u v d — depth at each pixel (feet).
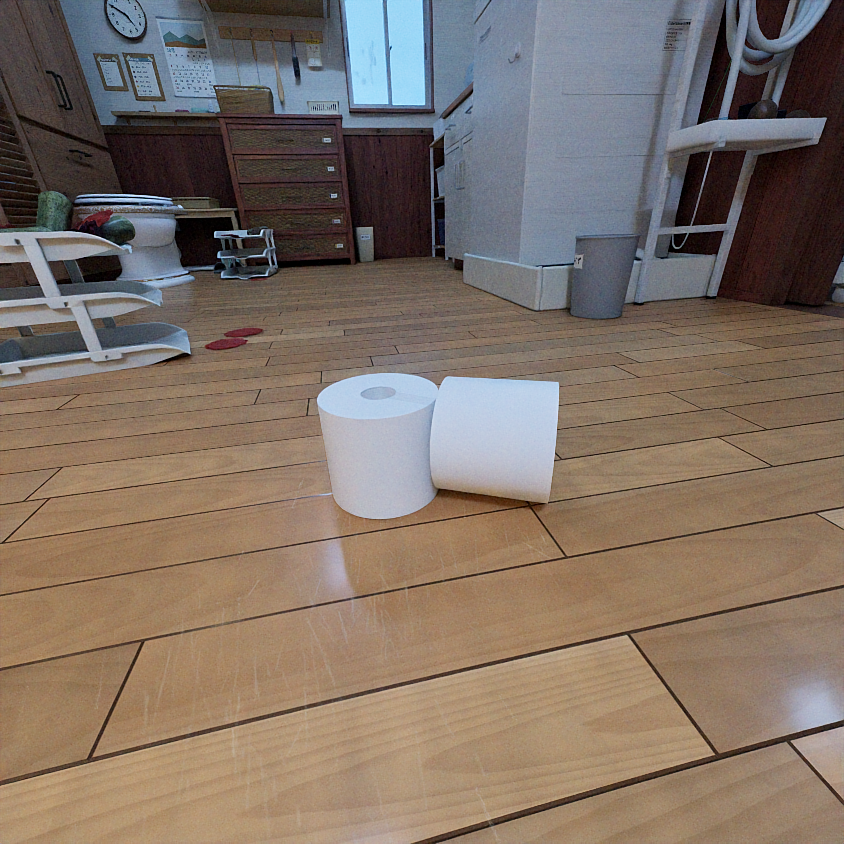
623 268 3.670
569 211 4.577
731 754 0.740
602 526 1.278
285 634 0.979
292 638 0.969
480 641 0.943
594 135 4.305
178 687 0.878
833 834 0.644
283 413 2.161
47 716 0.839
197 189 10.695
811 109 3.610
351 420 1.190
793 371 2.432
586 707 0.811
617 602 1.026
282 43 9.857
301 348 3.340
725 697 0.821
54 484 1.620
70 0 8.928
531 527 1.285
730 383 2.302
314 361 2.997
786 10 3.722
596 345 3.092
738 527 1.255
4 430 2.099
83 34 9.169
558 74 4.010
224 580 1.138
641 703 0.815
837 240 3.665
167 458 1.772
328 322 4.231
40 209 2.789
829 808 0.671
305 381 2.607
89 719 0.830
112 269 8.432
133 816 0.691
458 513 1.361
